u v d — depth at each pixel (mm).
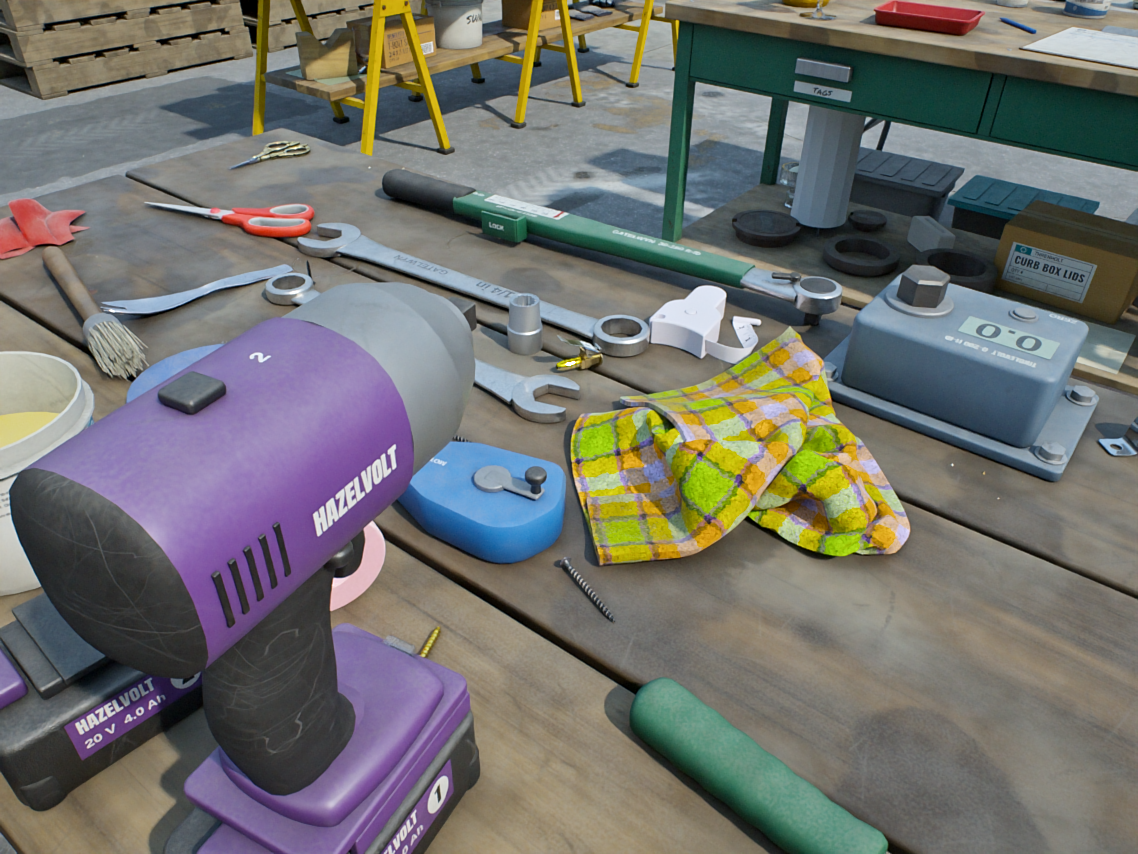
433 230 967
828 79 1873
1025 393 616
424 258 908
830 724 457
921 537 576
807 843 378
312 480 254
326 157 1153
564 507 576
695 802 419
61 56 4067
